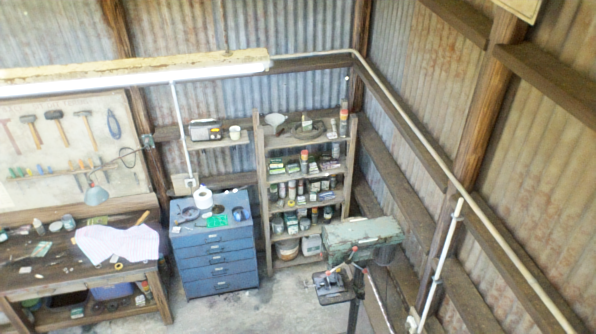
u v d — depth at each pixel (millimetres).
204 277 3982
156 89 3420
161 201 3948
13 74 2033
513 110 1874
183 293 4242
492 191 2109
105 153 3471
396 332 3291
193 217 3690
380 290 3581
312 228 4167
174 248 3669
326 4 3288
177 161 3876
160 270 4180
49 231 3704
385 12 3083
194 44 3249
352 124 3414
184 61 2141
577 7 1494
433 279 2427
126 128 3373
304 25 3343
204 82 3467
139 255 3456
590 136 1502
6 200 3548
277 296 4210
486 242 1949
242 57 2178
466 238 2395
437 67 2468
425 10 2506
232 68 2220
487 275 2241
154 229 3716
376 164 3228
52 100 3105
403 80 2930
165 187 3785
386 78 3233
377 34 3267
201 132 3415
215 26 3207
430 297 2514
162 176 3782
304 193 4011
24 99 3067
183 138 3513
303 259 4403
